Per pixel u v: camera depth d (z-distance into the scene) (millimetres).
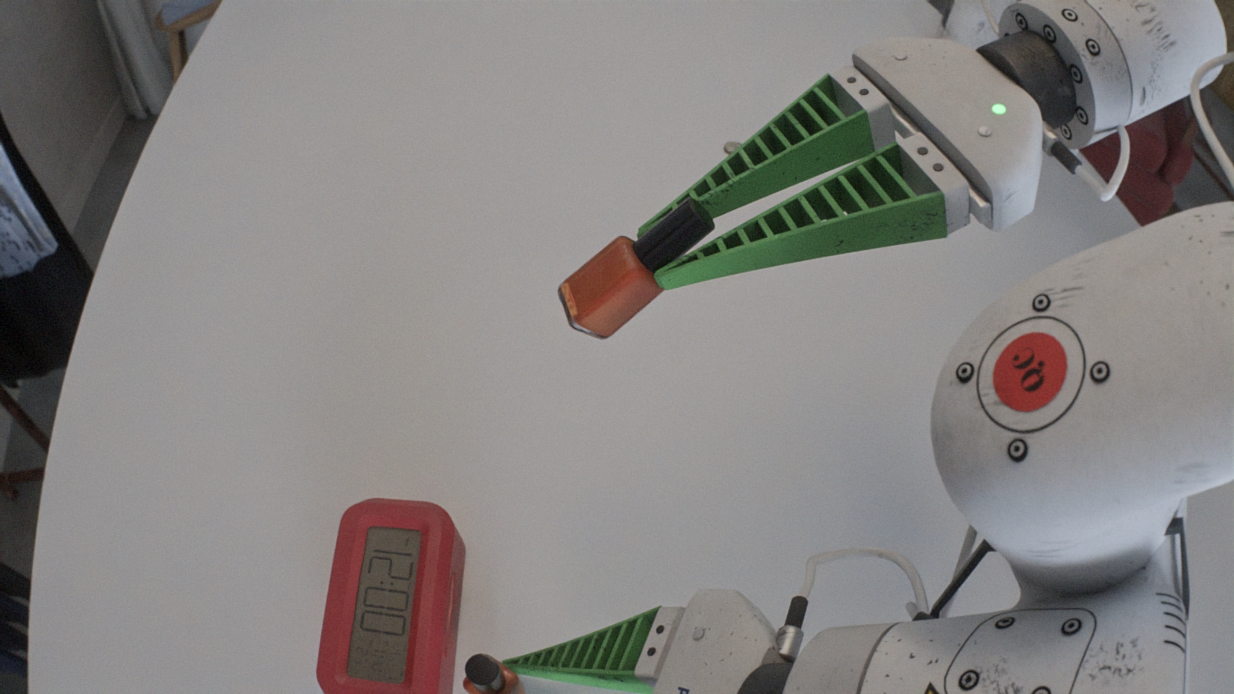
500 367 510
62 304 1006
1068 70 240
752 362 521
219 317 529
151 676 350
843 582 421
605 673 305
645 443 478
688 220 276
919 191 265
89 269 1015
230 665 365
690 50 796
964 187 239
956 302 569
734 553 432
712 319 544
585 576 421
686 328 538
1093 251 150
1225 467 104
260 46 817
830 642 216
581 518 444
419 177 635
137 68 1749
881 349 533
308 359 507
